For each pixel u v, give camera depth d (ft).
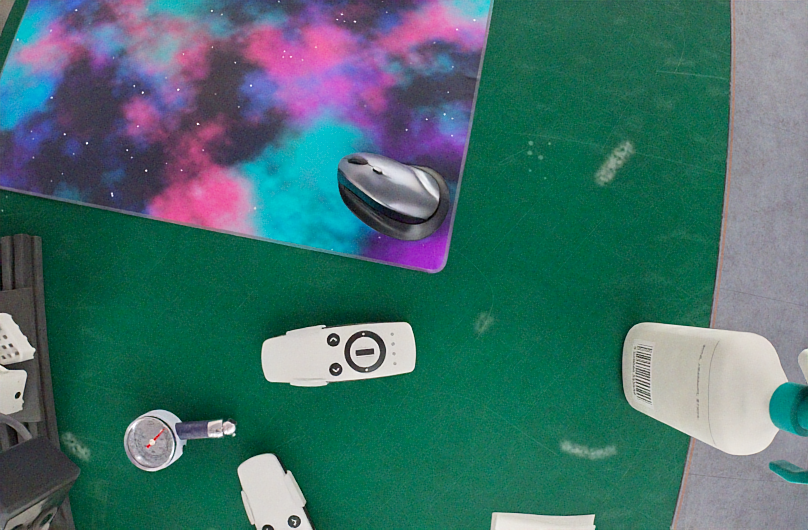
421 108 1.495
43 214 1.466
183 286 1.447
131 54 1.510
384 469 1.401
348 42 1.514
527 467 1.403
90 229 1.462
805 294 4.079
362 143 1.483
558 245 1.465
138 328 1.434
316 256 1.458
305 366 1.362
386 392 1.421
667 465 1.403
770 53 4.303
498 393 1.423
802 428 0.759
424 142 1.485
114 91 1.498
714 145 1.498
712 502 3.902
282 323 1.439
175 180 1.470
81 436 1.401
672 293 1.453
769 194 4.165
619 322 1.444
